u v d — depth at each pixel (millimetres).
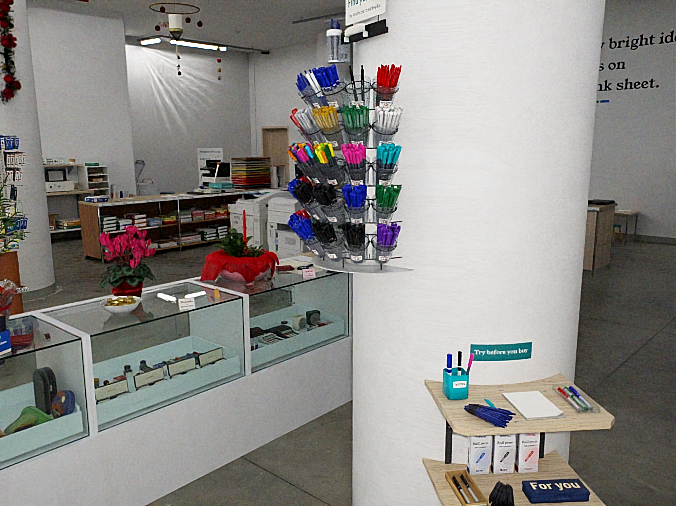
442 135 1913
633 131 10438
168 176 15339
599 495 3106
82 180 11082
